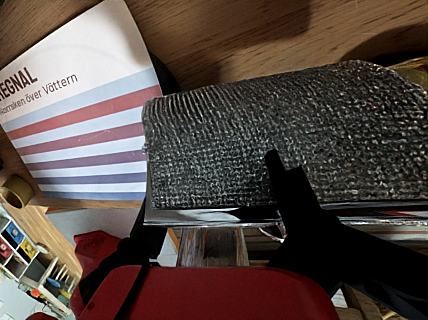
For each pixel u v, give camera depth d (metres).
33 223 2.055
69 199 0.426
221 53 0.119
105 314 0.064
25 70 0.294
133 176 0.273
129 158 0.261
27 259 2.384
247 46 0.096
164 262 0.399
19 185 0.488
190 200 0.083
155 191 0.102
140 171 0.259
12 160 0.482
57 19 0.220
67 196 0.412
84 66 0.231
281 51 0.073
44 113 0.322
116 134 0.256
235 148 0.071
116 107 0.234
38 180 0.448
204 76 0.144
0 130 0.441
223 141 0.077
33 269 2.802
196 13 0.117
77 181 0.365
